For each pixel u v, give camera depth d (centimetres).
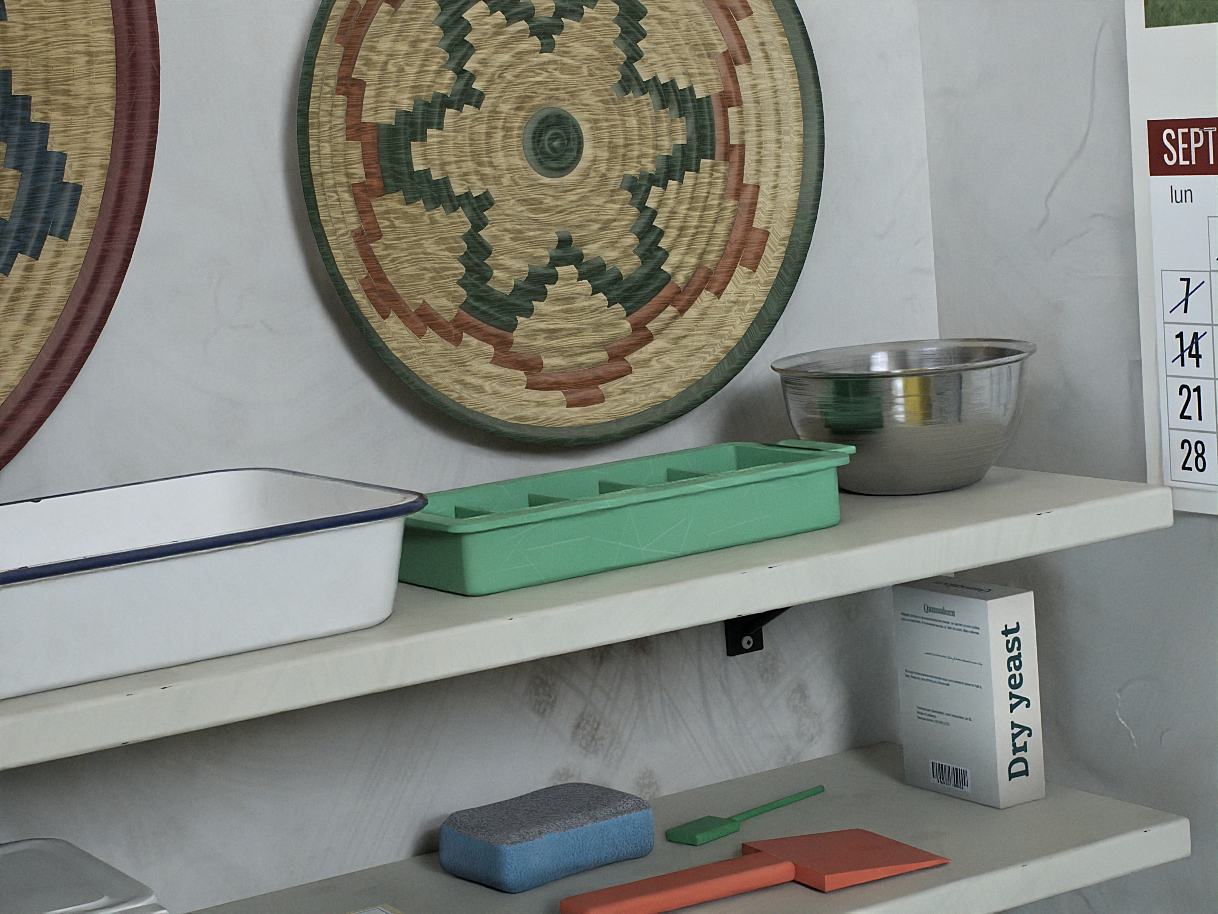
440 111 135.5
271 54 131.5
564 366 140.2
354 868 137.0
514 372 138.7
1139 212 138.9
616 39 140.8
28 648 104.8
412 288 135.5
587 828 132.4
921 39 151.9
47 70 124.4
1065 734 150.0
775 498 126.1
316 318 133.8
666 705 146.3
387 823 137.9
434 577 120.2
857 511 132.2
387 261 134.5
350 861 136.9
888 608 153.7
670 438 145.2
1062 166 143.9
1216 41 133.0
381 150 134.2
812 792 143.2
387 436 136.3
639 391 141.9
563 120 139.3
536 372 139.6
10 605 104.0
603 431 139.7
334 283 130.9
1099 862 131.6
